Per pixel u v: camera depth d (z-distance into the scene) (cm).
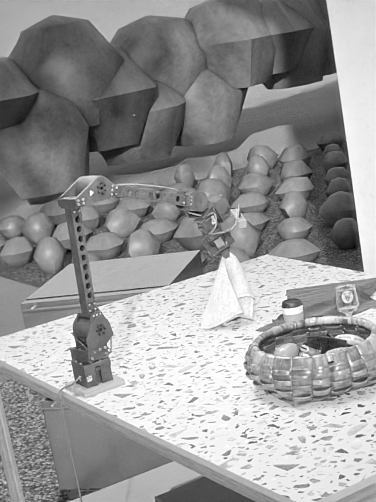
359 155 401.7
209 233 351.2
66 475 463.0
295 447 260.2
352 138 402.5
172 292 417.8
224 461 259.1
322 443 259.8
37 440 547.4
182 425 285.7
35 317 448.3
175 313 389.3
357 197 408.5
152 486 416.7
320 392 281.8
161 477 423.6
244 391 302.7
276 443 264.4
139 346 358.4
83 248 320.9
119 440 453.3
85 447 457.6
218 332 359.4
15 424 574.5
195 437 276.4
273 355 288.6
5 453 395.1
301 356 283.7
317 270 414.6
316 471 245.2
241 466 254.7
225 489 366.1
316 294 382.7
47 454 527.4
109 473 458.1
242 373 317.3
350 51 391.3
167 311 393.4
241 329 358.5
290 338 317.9
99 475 459.4
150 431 285.1
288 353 302.4
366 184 402.5
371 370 285.2
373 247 407.9
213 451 266.0
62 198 318.7
